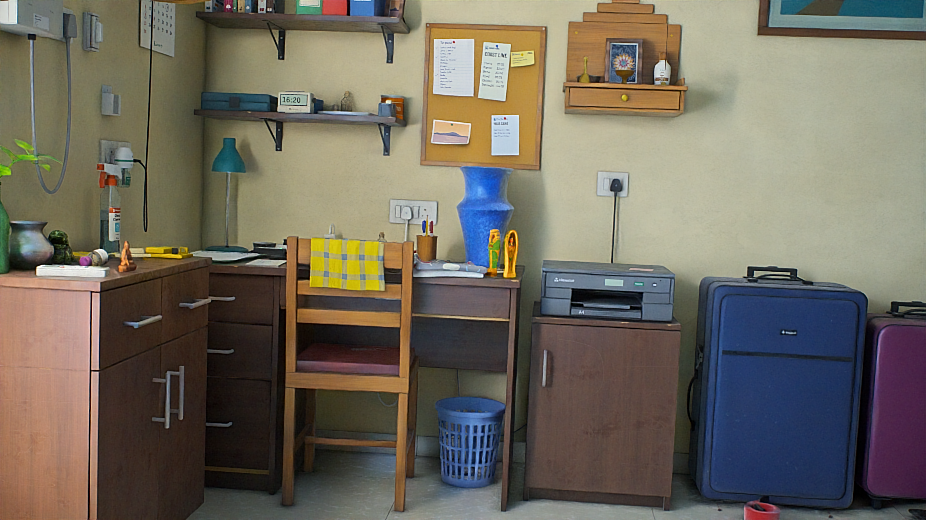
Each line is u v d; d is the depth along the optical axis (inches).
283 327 127.24
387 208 145.04
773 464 128.62
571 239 142.97
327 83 144.41
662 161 140.95
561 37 140.88
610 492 126.72
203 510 119.95
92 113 110.79
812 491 128.43
